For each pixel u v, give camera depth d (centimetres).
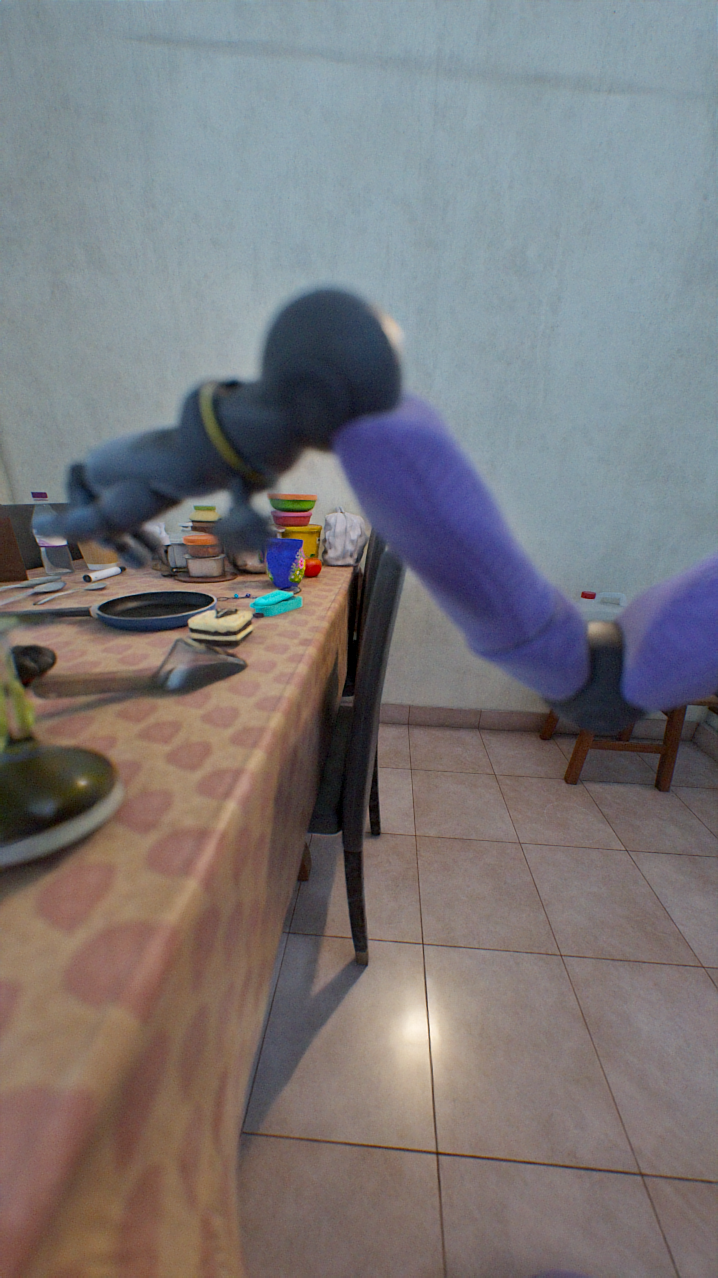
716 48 94.7
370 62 98.8
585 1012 78.0
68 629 66.6
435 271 113.9
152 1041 19.5
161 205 111.7
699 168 102.7
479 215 108.7
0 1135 14.9
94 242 115.8
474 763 149.8
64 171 110.1
